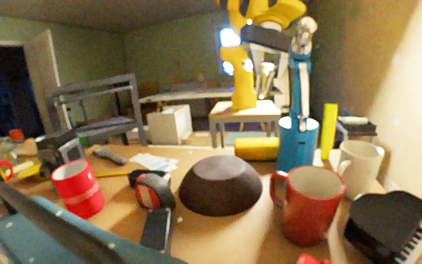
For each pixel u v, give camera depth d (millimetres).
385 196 179
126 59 4510
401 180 1051
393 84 1136
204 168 353
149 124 1979
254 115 933
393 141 1169
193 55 4115
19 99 3446
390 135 1209
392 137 1183
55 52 2544
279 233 245
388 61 1162
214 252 226
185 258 218
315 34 3018
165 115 1892
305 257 141
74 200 267
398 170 1094
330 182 228
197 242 245
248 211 300
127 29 4019
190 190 322
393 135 1170
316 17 2804
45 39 1837
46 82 2102
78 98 982
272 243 230
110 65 4007
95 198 300
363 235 162
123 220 288
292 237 218
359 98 1721
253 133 2151
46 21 2263
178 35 4001
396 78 1092
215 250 229
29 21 1989
